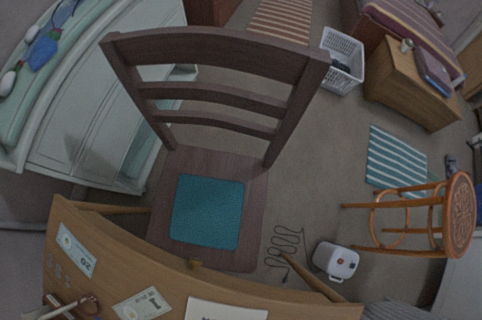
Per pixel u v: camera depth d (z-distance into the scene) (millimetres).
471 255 477
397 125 1318
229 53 278
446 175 1193
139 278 297
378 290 888
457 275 518
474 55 1194
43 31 306
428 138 1308
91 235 314
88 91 436
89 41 354
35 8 283
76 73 368
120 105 613
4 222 301
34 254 398
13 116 210
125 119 671
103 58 445
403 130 1308
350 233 1035
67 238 300
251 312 284
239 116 1255
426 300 785
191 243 588
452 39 1630
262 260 976
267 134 469
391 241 1010
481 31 841
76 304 212
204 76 1351
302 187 1124
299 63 257
